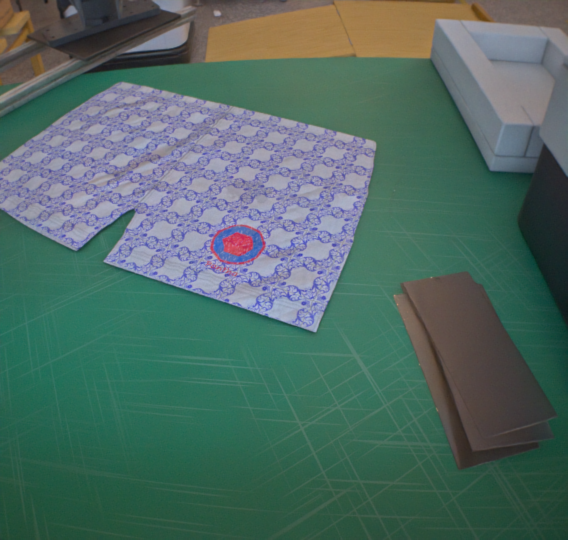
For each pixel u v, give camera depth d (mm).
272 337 416
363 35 2452
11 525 324
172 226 502
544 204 429
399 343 406
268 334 418
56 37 763
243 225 498
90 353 414
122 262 474
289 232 488
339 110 634
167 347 415
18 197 550
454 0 3068
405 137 591
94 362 408
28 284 467
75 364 408
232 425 368
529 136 509
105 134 617
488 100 534
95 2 758
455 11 2694
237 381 392
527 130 504
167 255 477
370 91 665
